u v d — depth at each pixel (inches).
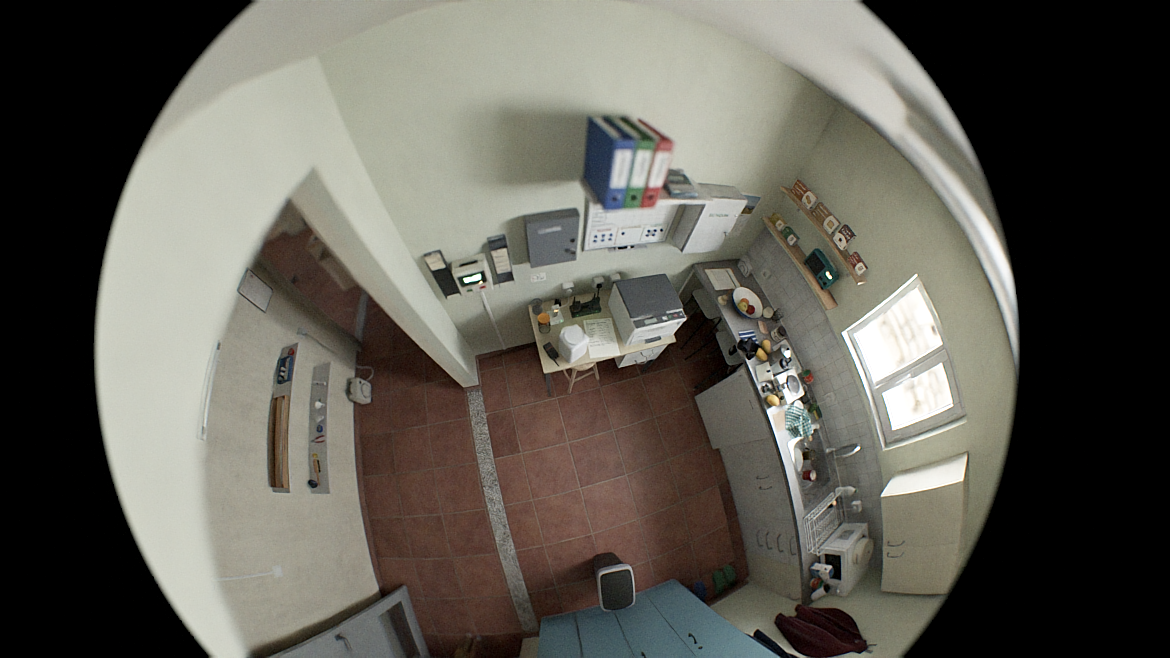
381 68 16.68
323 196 21.71
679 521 75.42
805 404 56.23
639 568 68.91
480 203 43.41
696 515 75.86
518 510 78.39
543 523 76.63
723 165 43.07
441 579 65.97
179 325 4.56
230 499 22.79
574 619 55.46
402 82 19.91
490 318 77.63
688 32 17.53
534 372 98.95
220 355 30.24
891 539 16.40
